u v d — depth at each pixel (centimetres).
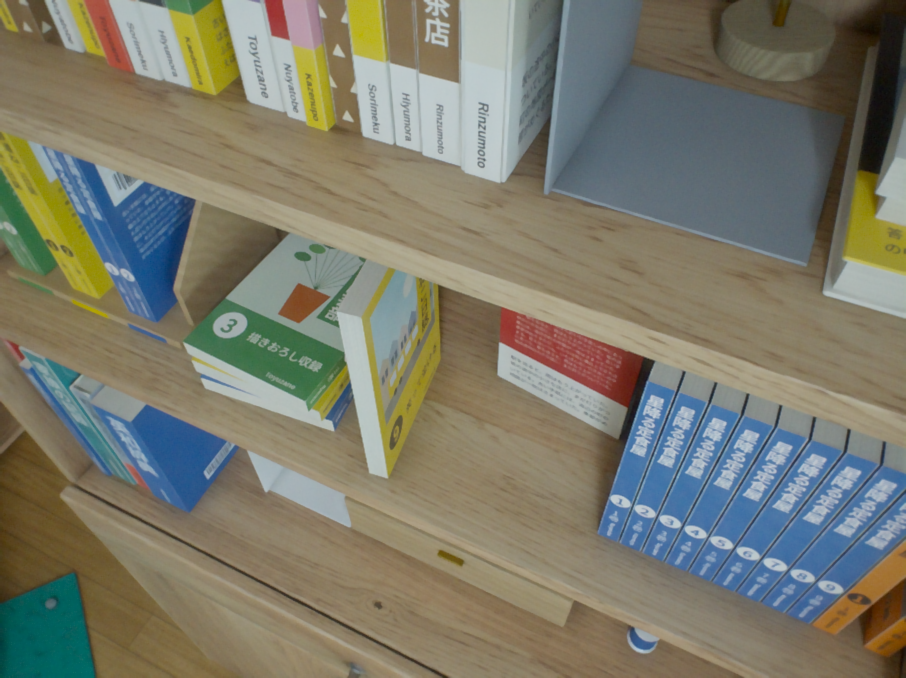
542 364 53.9
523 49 29.0
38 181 53.5
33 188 53.8
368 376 43.3
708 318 27.8
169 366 59.3
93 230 54.3
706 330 27.5
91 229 54.3
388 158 34.0
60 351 60.4
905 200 26.8
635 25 36.7
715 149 34.0
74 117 36.3
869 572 39.6
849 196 31.6
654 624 46.3
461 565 73.9
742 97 36.5
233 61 37.7
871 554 38.4
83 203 52.0
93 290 62.1
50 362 68.2
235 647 110.8
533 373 55.3
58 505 162.1
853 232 27.7
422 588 78.3
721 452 38.8
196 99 37.1
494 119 30.5
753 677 45.2
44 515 160.7
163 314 61.4
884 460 33.5
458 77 30.2
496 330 61.3
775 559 42.7
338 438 55.0
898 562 37.8
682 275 29.2
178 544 82.6
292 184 32.9
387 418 48.7
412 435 55.1
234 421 56.0
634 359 47.6
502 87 29.2
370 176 33.2
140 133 35.4
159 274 59.3
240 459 88.2
